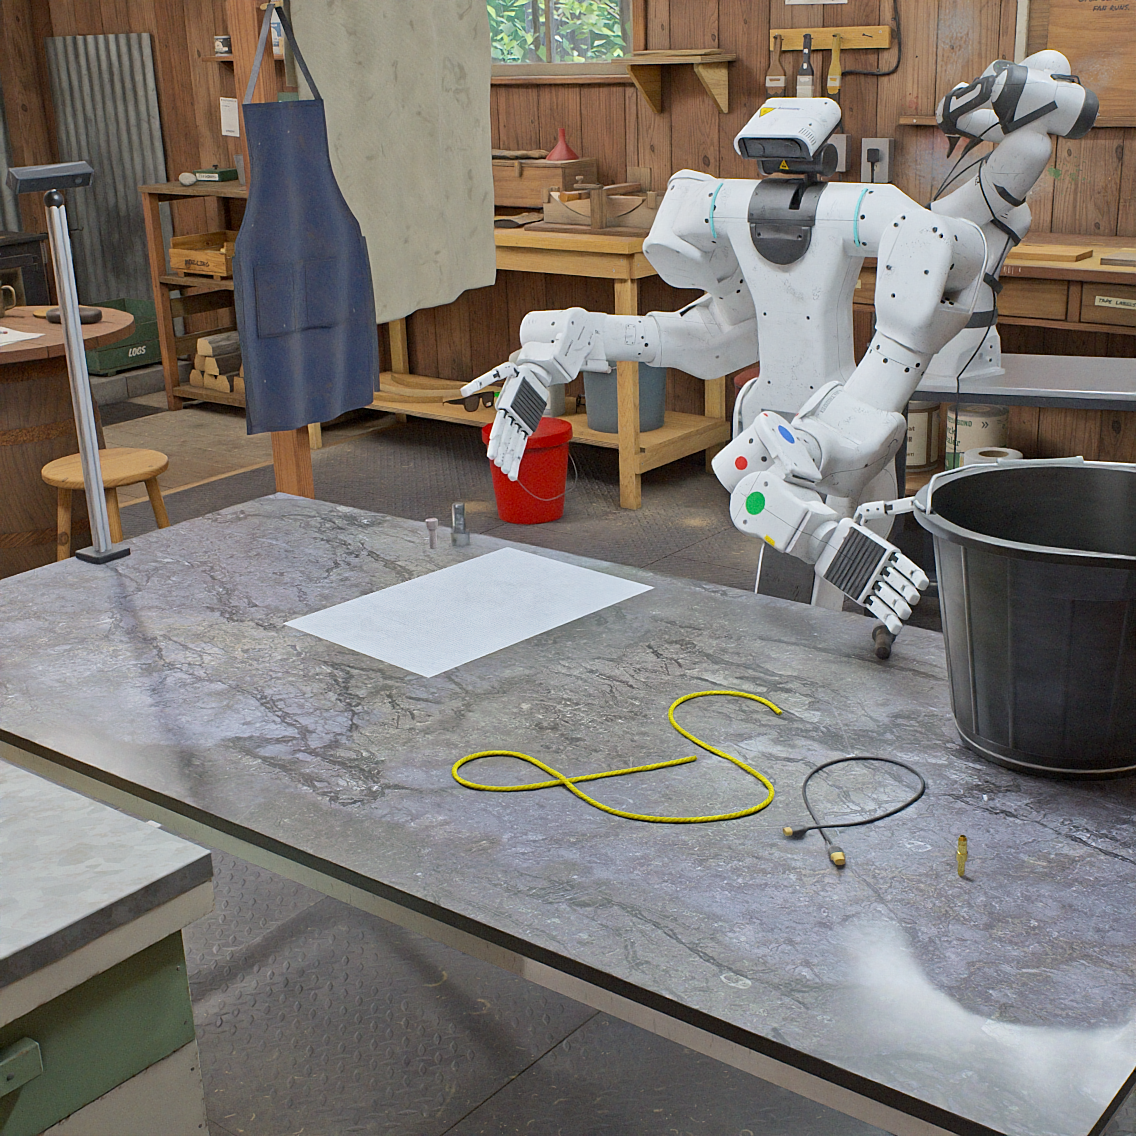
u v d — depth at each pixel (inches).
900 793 63.34
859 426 86.45
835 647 78.29
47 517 166.44
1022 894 55.77
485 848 60.27
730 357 104.74
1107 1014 48.94
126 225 277.45
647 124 205.04
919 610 160.02
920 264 84.01
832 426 87.05
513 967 55.51
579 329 98.91
